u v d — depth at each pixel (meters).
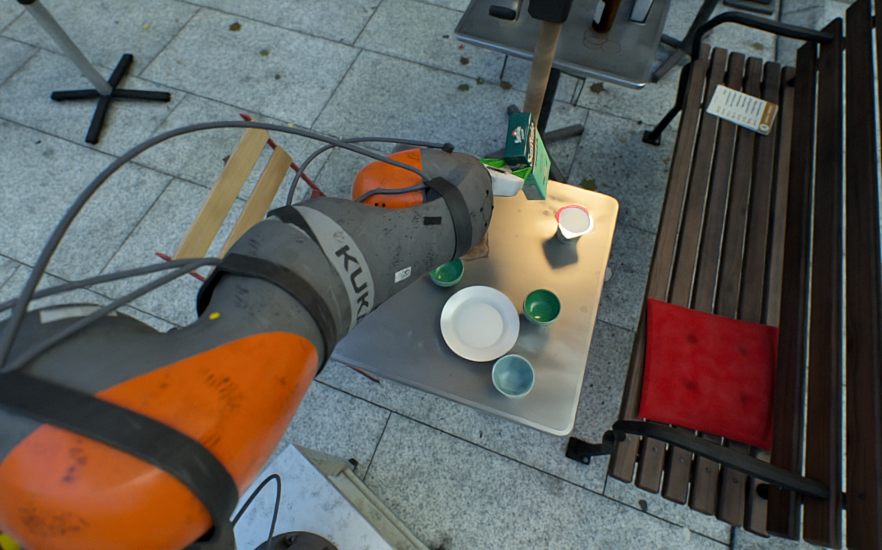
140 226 1.980
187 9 2.601
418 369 0.971
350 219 0.434
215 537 0.288
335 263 0.404
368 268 0.432
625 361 1.710
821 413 1.027
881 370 0.959
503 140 2.172
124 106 2.282
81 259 1.912
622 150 2.141
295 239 0.395
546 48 1.070
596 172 2.087
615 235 1.944
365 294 0.433
